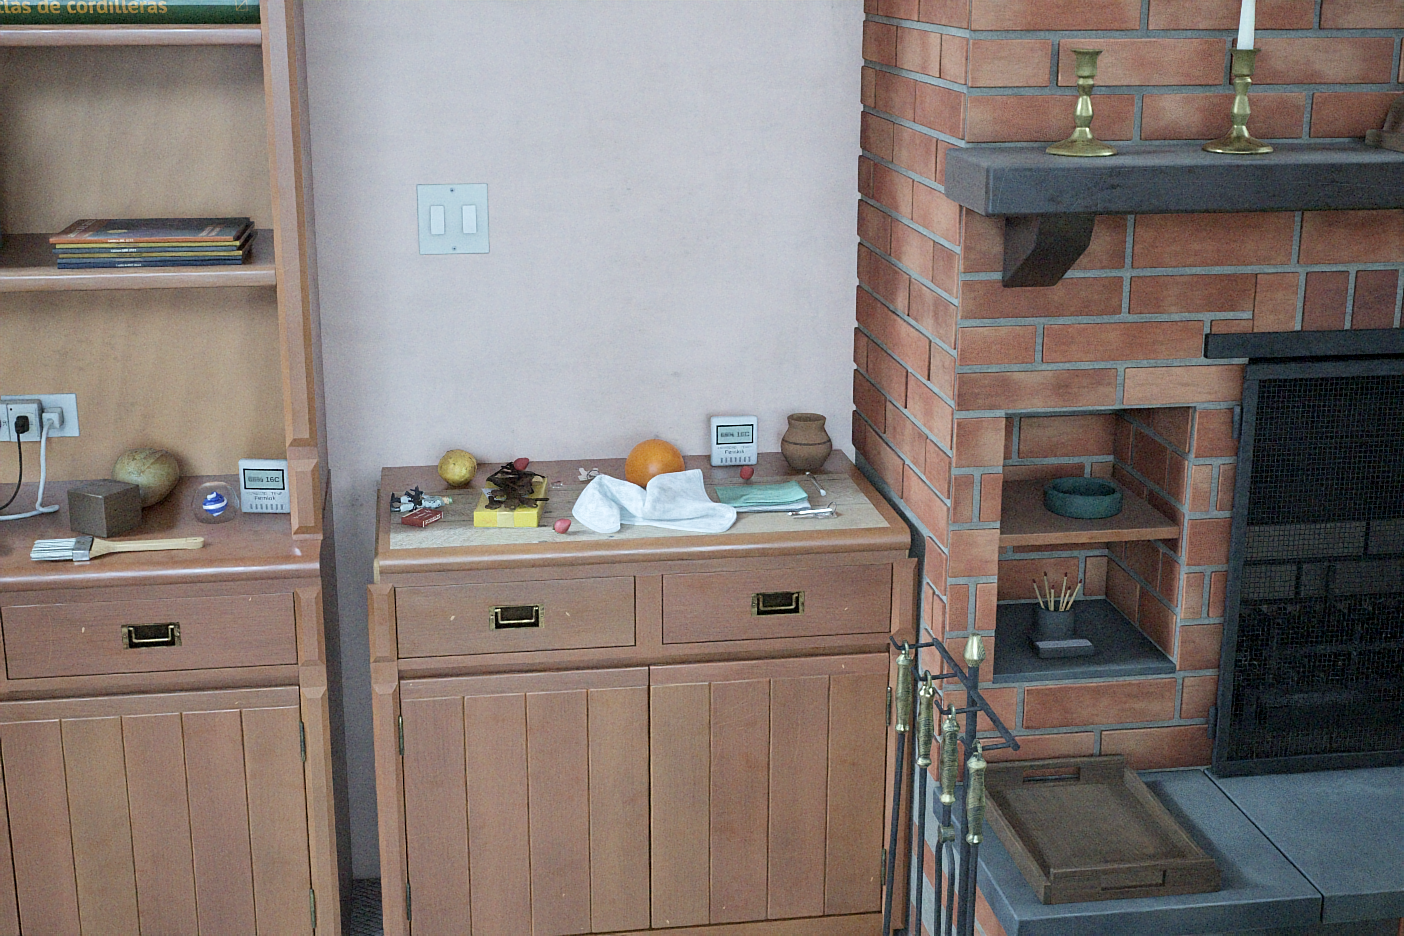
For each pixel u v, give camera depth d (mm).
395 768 2835
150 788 2792
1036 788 2806
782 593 2877
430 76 3012
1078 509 2829
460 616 2794
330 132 3012
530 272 3123
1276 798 2793
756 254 3174
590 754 2888
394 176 3046
